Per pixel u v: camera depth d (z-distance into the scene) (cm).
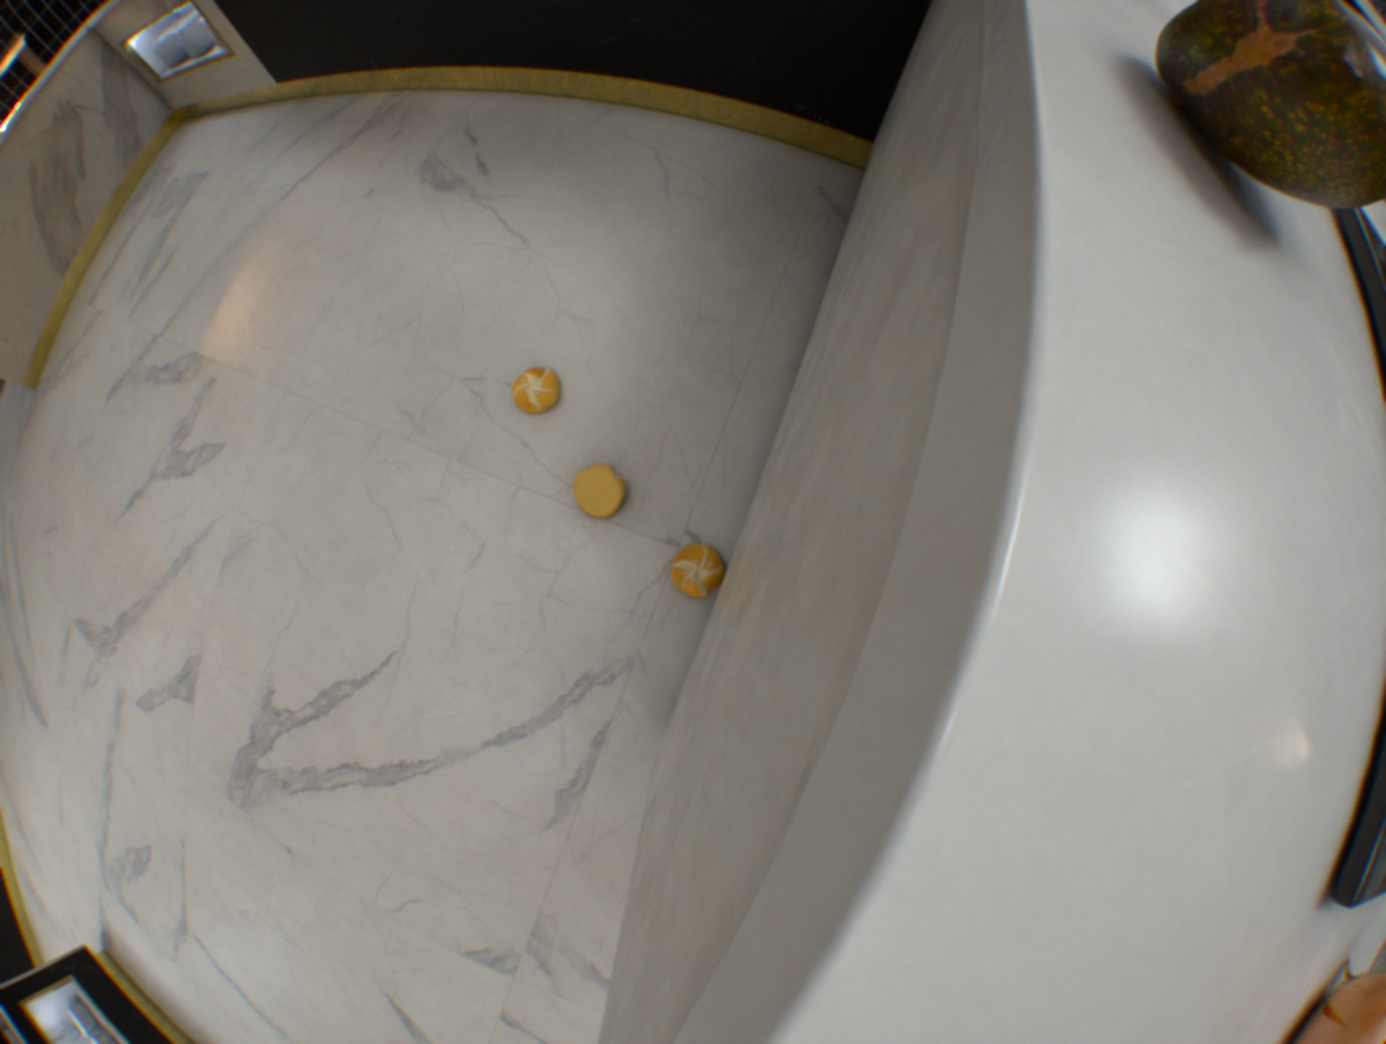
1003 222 8.5
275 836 85.9
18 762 80.3
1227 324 6.6
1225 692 5.7
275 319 103.5
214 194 112.3
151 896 79.0
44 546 94.5
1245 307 6.7
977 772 5.6
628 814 89.2
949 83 26.2
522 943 84.4
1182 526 6.1
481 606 94.4
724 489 97.5
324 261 105.7
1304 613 5.8
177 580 94.1
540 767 90.3
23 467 99.0
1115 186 7.0
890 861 5.5
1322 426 6.4
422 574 95.1
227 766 88.0
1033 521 6.1
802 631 22.1
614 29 85.6
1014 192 8.1
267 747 89.2
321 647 92.8
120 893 77.4
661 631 94.0
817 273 104.0
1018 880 5.4
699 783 31.1
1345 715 5.4
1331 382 6.6
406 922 84.2
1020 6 8.6
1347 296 7.2
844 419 30.4
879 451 20.2
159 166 118.4
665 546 96.1
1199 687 5.7
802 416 56.0
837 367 41.3
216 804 86.2
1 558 93.3
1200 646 5.8
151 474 98.0
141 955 73.2
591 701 92.2
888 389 22.0
